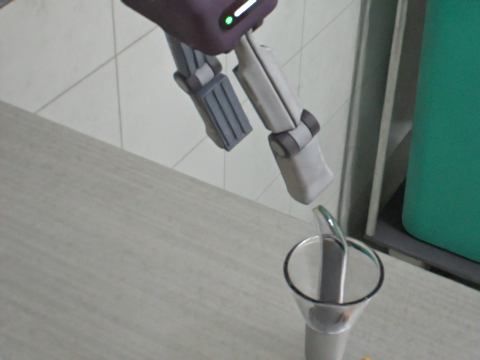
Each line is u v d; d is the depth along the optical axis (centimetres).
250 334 51.0
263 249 56.4
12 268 53.2
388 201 180.9
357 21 149.0
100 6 84.8
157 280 53.5
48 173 60.1
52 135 63.2
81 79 85.9
